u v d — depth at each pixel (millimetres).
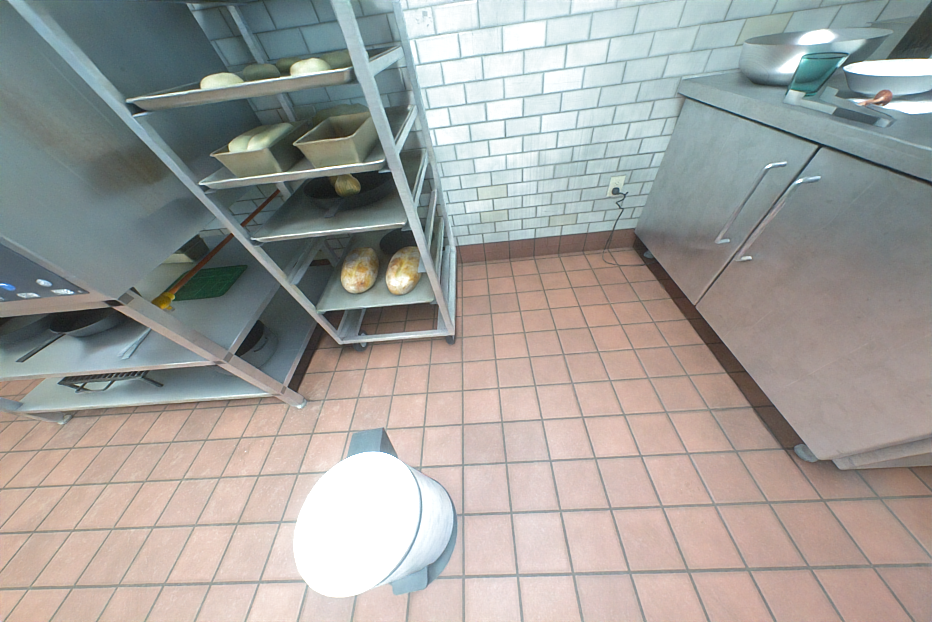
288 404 1263
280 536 927
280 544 912
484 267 1796
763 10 976
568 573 796
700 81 1029
